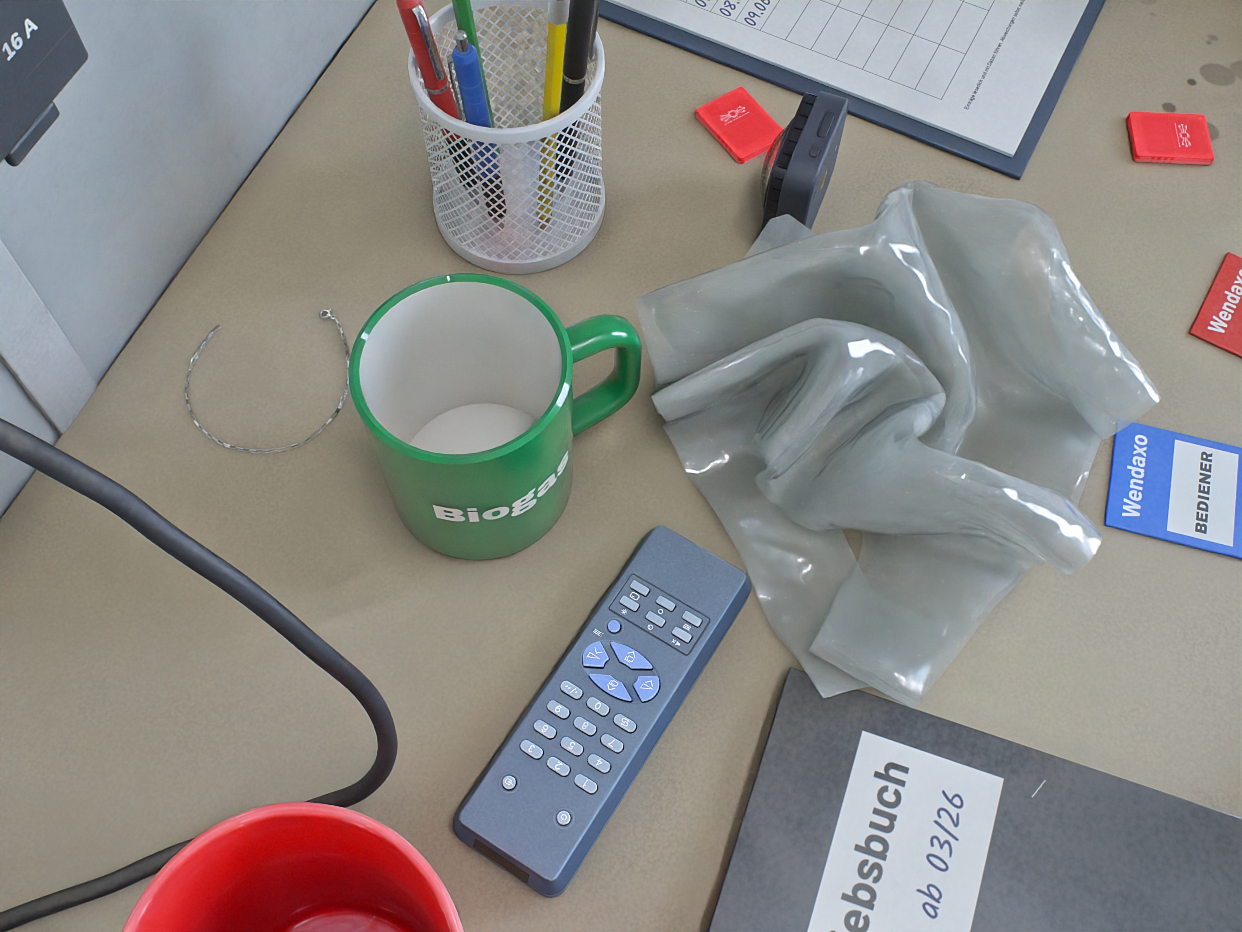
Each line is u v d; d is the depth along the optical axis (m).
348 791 0.486
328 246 0.618
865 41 0.676
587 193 0.589
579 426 0.547
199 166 0.599
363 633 0.528
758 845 0.477
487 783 0.479
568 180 0.612
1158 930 0.465
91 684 0.517
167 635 0.527
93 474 0.325
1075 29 0.684
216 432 0.571
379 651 0.525
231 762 0.504
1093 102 0.665
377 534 0.549
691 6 0.686
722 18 0.682
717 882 0.485
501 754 0.484
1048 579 0.542
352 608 0.533
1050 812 0.484
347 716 0.512
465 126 0.526
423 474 0.470
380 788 0.499
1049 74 0.667
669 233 0.623
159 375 0.584
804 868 0.474
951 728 0.498
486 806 0.475
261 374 0.585
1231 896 0.470
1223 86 0.671
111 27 0.507
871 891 0.470
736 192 0.635
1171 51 0.682
